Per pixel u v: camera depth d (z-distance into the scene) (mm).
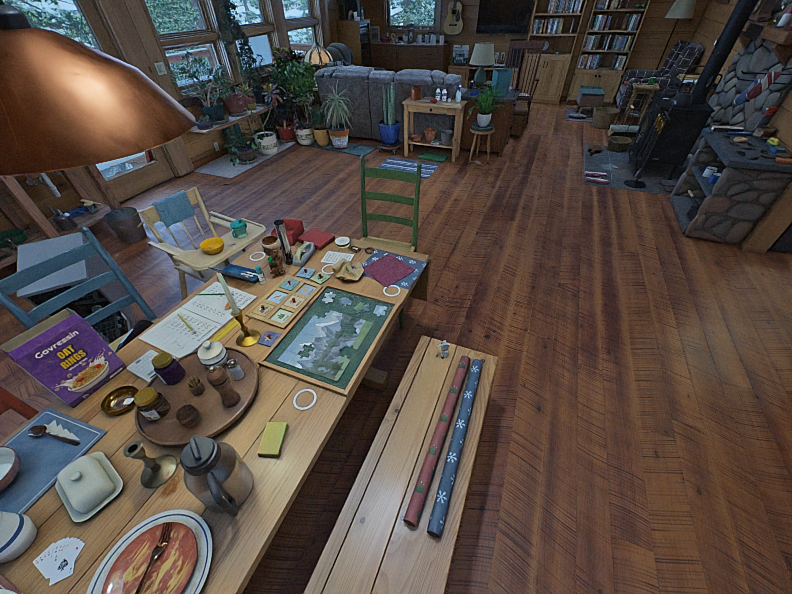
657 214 3598
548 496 1646
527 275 2889
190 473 817
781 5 3454
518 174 4422
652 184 4111
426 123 4930
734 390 2054
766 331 2390
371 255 1832
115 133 611
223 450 878
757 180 2821
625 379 2120
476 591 1396
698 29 5698
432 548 1126
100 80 611
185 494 980
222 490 867
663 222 3477
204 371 1249
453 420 1452
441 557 1108
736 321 2463
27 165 561
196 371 1250
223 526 920
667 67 5841
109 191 3335
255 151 5172
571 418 1936
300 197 4046
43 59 581
